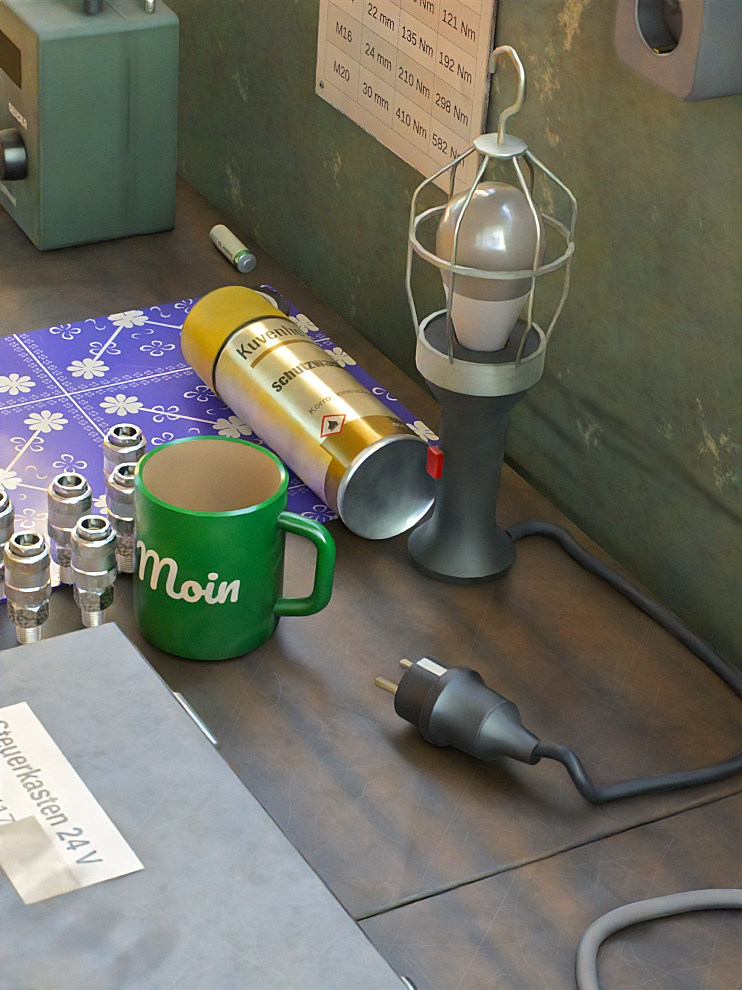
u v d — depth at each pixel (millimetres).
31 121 1645
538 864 1166
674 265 1371
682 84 1236
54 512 1310
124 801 1004
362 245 1692
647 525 1453
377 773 1218
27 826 987
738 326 1331
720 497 1381
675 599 1444
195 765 1027
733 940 1128
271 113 1770
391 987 920
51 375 1534
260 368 1442
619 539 1484
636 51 1264
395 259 1654
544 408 1527
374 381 1551
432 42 1541
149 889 959
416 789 1209
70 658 1086
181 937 937
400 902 1139
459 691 1216
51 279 1652
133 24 1628
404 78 1582
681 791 1219
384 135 1621
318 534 1259
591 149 1419
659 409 1416
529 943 1119
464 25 1503
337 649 1306
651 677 1301
